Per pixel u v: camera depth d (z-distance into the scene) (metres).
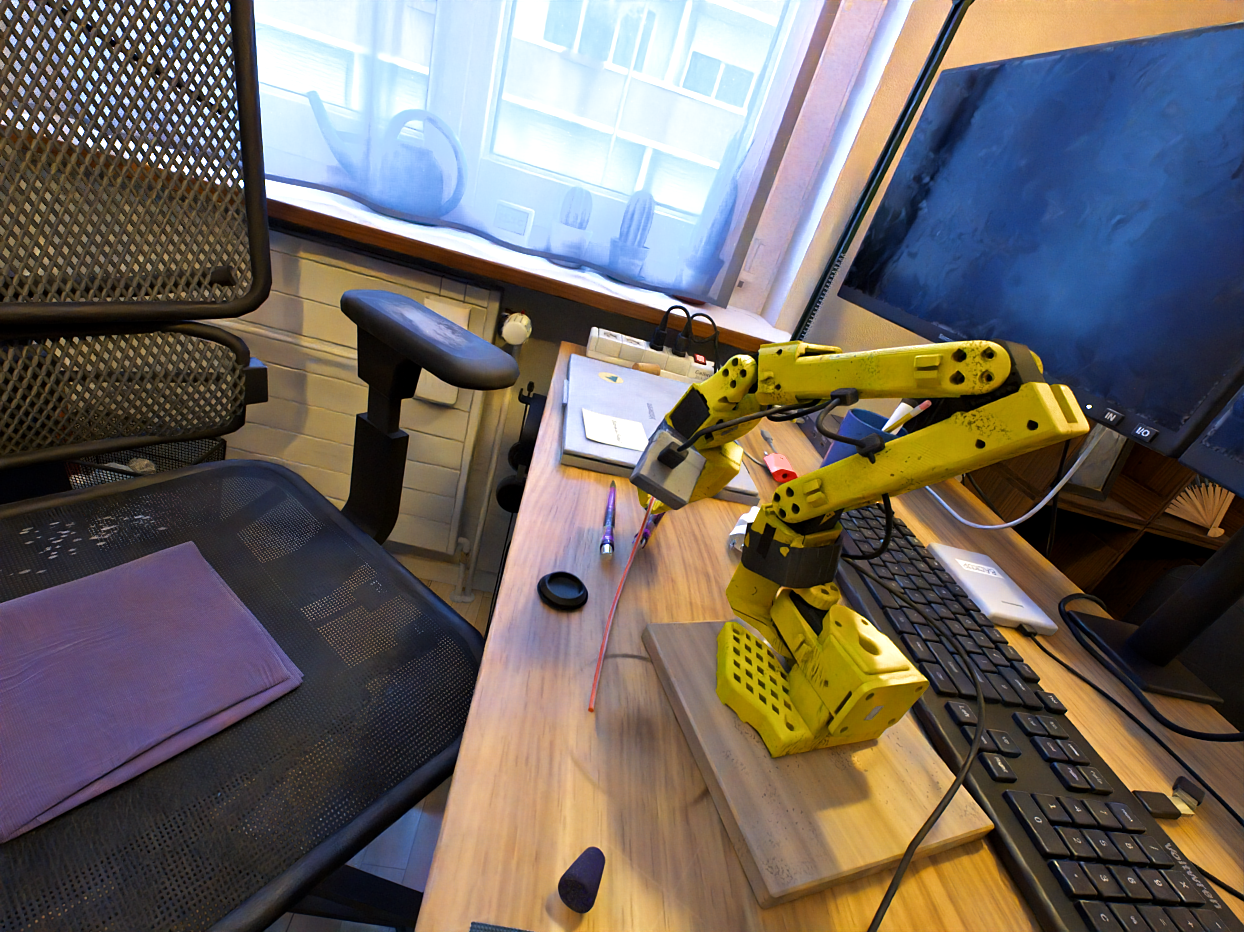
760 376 0.322
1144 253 0.463
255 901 0.353
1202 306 0.419
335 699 0.464
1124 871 0.290
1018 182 0.593
